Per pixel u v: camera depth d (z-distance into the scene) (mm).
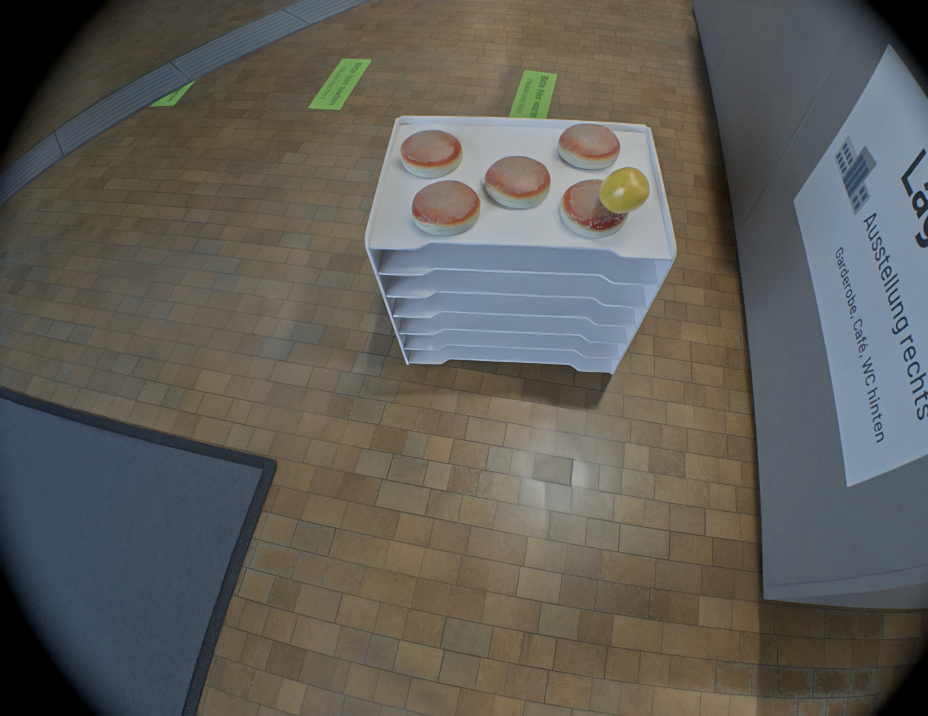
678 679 736
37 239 1258
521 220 703
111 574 809
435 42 1706
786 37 959
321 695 730
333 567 832
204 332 1079
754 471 908
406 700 729
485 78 1572
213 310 1109
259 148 1408
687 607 792
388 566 834
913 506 486
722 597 798
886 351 577
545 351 1021
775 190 982
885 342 581
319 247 1200
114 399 995
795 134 906
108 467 913
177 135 1466
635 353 1041
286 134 1438
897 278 569
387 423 966
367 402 989
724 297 1114
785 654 745
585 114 1466
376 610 798
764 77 1081
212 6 1999
